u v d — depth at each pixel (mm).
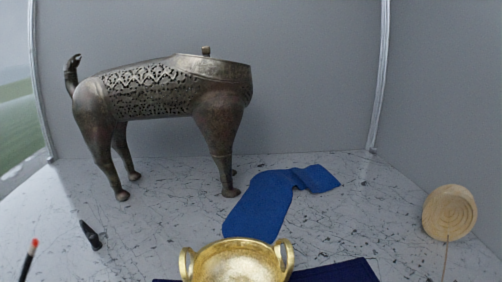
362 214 323
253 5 410
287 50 461
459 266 174
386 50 463
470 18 197
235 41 440
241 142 542
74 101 259
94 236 225
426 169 367
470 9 189
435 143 341
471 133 246
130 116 299
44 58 363
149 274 209
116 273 199
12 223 208
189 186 408
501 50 153
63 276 166
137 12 378
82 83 258
